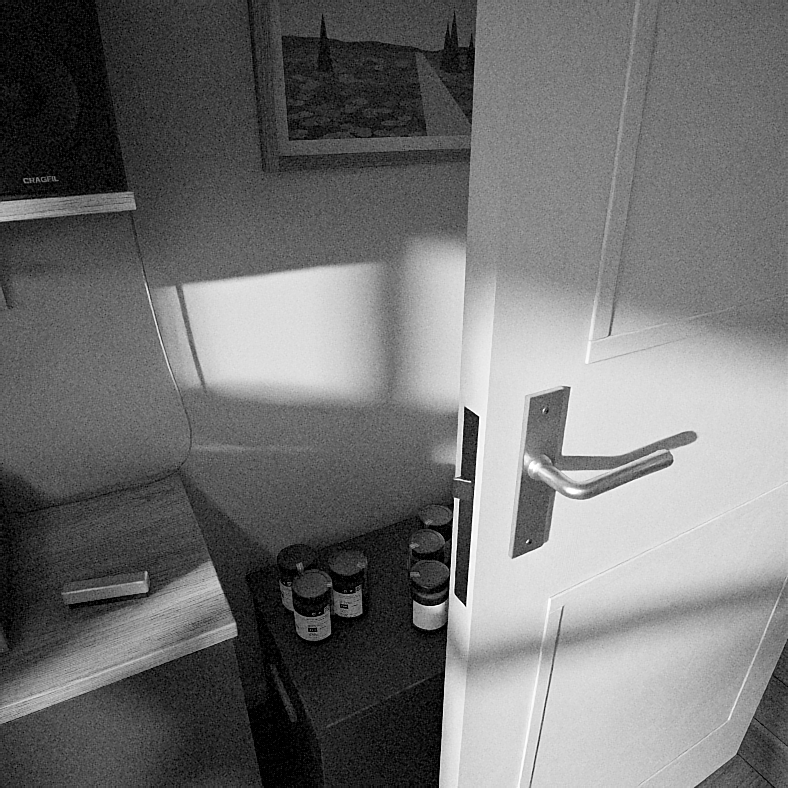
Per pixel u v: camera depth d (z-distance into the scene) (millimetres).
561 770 859
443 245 1211
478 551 552
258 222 1012
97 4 787
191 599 803
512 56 370
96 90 631
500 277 436
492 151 407
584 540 634
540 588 630
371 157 1038
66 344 940
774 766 1303
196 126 907
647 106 440
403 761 1102
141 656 717
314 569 1082
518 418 506
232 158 951
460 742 682
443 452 1444
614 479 503
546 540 599
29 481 995
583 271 475
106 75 635
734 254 565
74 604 781
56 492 1025
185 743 812
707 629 916
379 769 1073
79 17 598
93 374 978
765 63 483
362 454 1324
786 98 514
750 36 463
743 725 1255
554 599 645
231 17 870
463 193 1185
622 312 518
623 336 525
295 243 1058
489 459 509
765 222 570
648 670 865
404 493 1435
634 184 465
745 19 453
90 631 751
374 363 1243
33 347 918
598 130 426
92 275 919
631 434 598
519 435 515
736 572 881
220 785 882
